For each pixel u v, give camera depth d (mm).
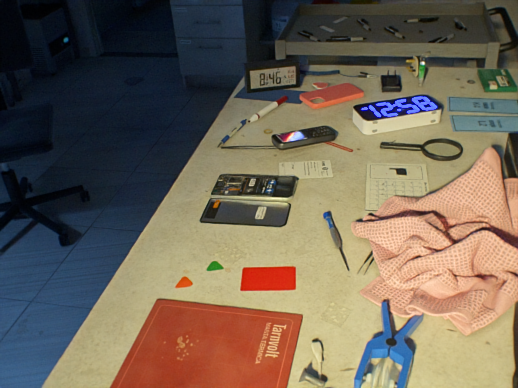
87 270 2163
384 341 719
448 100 1354
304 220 985
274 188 1064
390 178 1077
